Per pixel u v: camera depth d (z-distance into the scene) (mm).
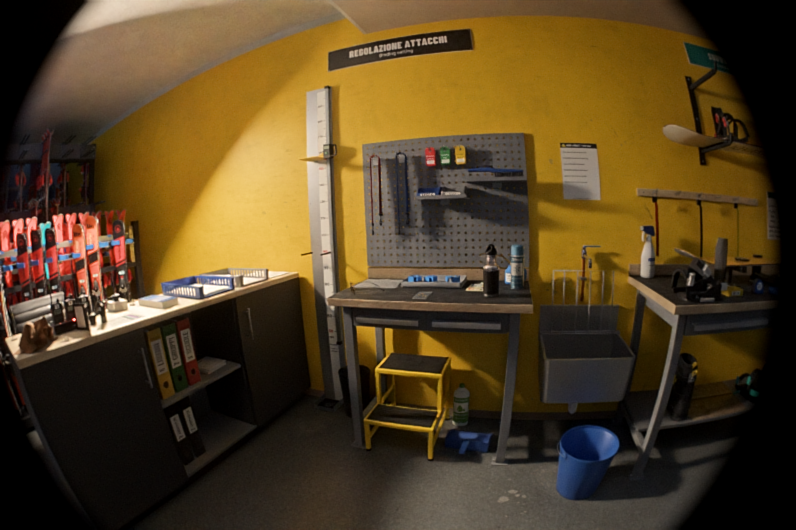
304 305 2282
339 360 2242
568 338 1710
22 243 1409
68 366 793
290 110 2127
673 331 1044
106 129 3052
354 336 1686
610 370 1301
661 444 1277
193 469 1311
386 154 1939
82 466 741
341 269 2151
